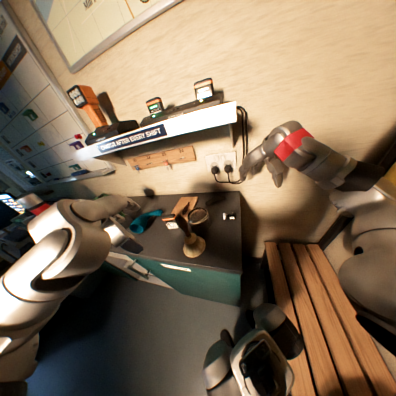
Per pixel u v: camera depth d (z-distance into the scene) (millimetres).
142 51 333
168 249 397
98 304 1041
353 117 331
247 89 348
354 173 167
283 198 579
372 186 156
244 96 360
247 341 274
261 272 1013
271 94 343
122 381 643
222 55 310
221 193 617
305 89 319
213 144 481
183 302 946
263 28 263
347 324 423
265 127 404
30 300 83
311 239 733
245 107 379
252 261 1084
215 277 416
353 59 261
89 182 838
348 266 108
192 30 288
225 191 628
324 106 332
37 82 430
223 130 439
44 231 108
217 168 517
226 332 743
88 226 124
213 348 351
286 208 615
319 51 267
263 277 979
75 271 103
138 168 610
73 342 831
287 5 233
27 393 628
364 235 126
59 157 707
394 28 216
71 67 380
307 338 422
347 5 214
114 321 913
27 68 401
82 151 398
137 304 991
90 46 338
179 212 542
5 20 313
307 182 499
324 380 337
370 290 84
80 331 886
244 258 1076
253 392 193
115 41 321
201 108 298
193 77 354
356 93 297
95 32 314
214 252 355
